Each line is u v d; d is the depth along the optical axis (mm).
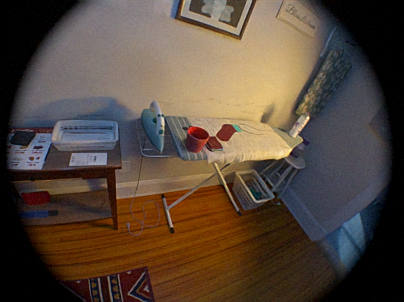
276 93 1293
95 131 876
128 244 1203
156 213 1462
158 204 1533
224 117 1271
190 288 1100
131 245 1205
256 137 1132
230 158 898
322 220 1623
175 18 711
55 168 651
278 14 848
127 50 745
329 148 1565
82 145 781
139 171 1341
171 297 1025
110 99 874
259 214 1787
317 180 1681
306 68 1218
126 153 1168
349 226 2035
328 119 1561
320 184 1652
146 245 1239
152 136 781
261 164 2029
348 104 1383
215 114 1218
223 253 1364
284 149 1118
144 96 936
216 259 1310
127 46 733
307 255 1548
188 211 1571
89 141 734
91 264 1021
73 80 737
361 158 1307
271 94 1281
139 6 638
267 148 1060
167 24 729
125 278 1026
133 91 893
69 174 735
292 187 1950
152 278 1082
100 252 1098
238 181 1809
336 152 1506
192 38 812
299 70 1208
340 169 1475
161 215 1462
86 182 1210
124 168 1250
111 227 1254
